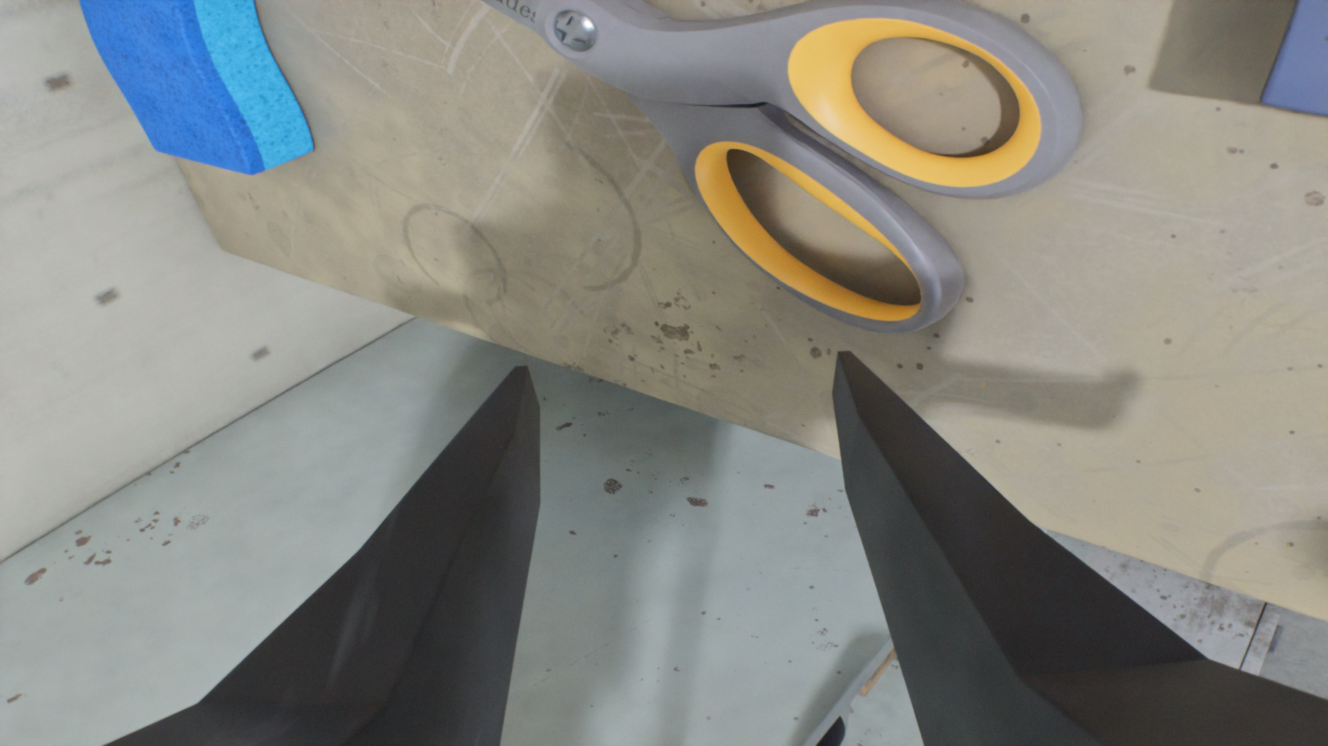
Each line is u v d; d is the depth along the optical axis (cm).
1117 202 17.0
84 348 38.5
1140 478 21.2
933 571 9.1
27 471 38.4
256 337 45.6
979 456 23.7
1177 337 18.2
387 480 41.7
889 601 11.0
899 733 86.6
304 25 26.8
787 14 16.7
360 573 8.8
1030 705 7.3
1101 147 16.4
